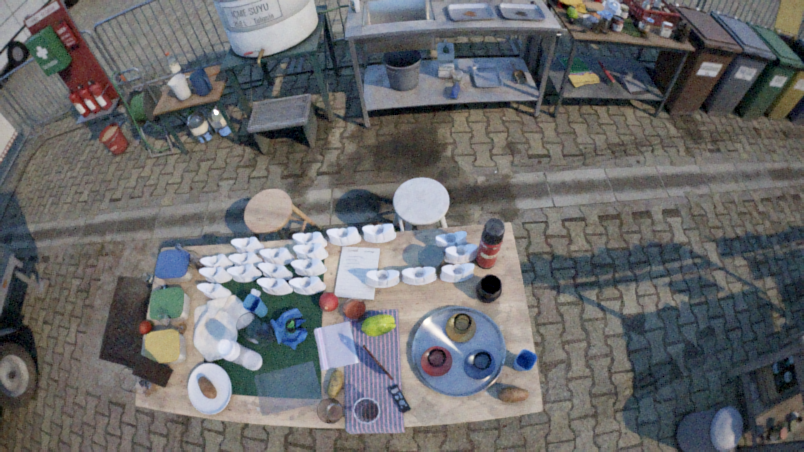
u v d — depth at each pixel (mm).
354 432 1146
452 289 1377
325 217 2504
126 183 2853
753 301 1881
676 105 2732
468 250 1379
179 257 1442
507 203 2467
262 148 2790
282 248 1425
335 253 1488
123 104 2864
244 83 3395
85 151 3201
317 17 2524
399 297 1375
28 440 1573
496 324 1271
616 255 2198
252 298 1327
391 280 1347
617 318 1984
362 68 3339
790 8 2122
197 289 1433
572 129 2785
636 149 2648
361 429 1128
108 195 2800
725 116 2837
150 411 1817
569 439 1657
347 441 1750
